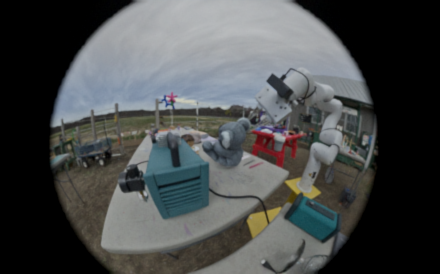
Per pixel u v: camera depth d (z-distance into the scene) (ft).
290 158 7.288
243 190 0.969
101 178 3.159
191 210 0.648
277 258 0.242
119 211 0.483
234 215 0.672
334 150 0.758
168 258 1.161
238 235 2.022
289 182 1.669
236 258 0.317
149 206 0.662
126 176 0.446
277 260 0.228
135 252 0.248
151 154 0.679
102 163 4.232
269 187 0.980
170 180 0.496
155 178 0.449
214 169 1.398
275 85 0.589
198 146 2.418
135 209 0.580
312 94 0.598
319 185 3.288
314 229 0.274
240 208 0.738
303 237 0.304
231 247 1.659
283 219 0.542
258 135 6.790
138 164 1.341
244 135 1.017
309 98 0.664
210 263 1.202
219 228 0.582
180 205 0.592
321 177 3.896
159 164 0.539
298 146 11.233
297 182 1.574
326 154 0.881
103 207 1.729
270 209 2.816
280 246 0.323
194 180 0.606
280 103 0.770
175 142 0.509
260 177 1.190
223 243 1.798
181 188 0.571
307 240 0.260
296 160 6.819
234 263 0.283
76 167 2.609
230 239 1.914
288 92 0.539
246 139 13.864
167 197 0.522
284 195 3.373
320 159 1.026
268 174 1.246
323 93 0.661
